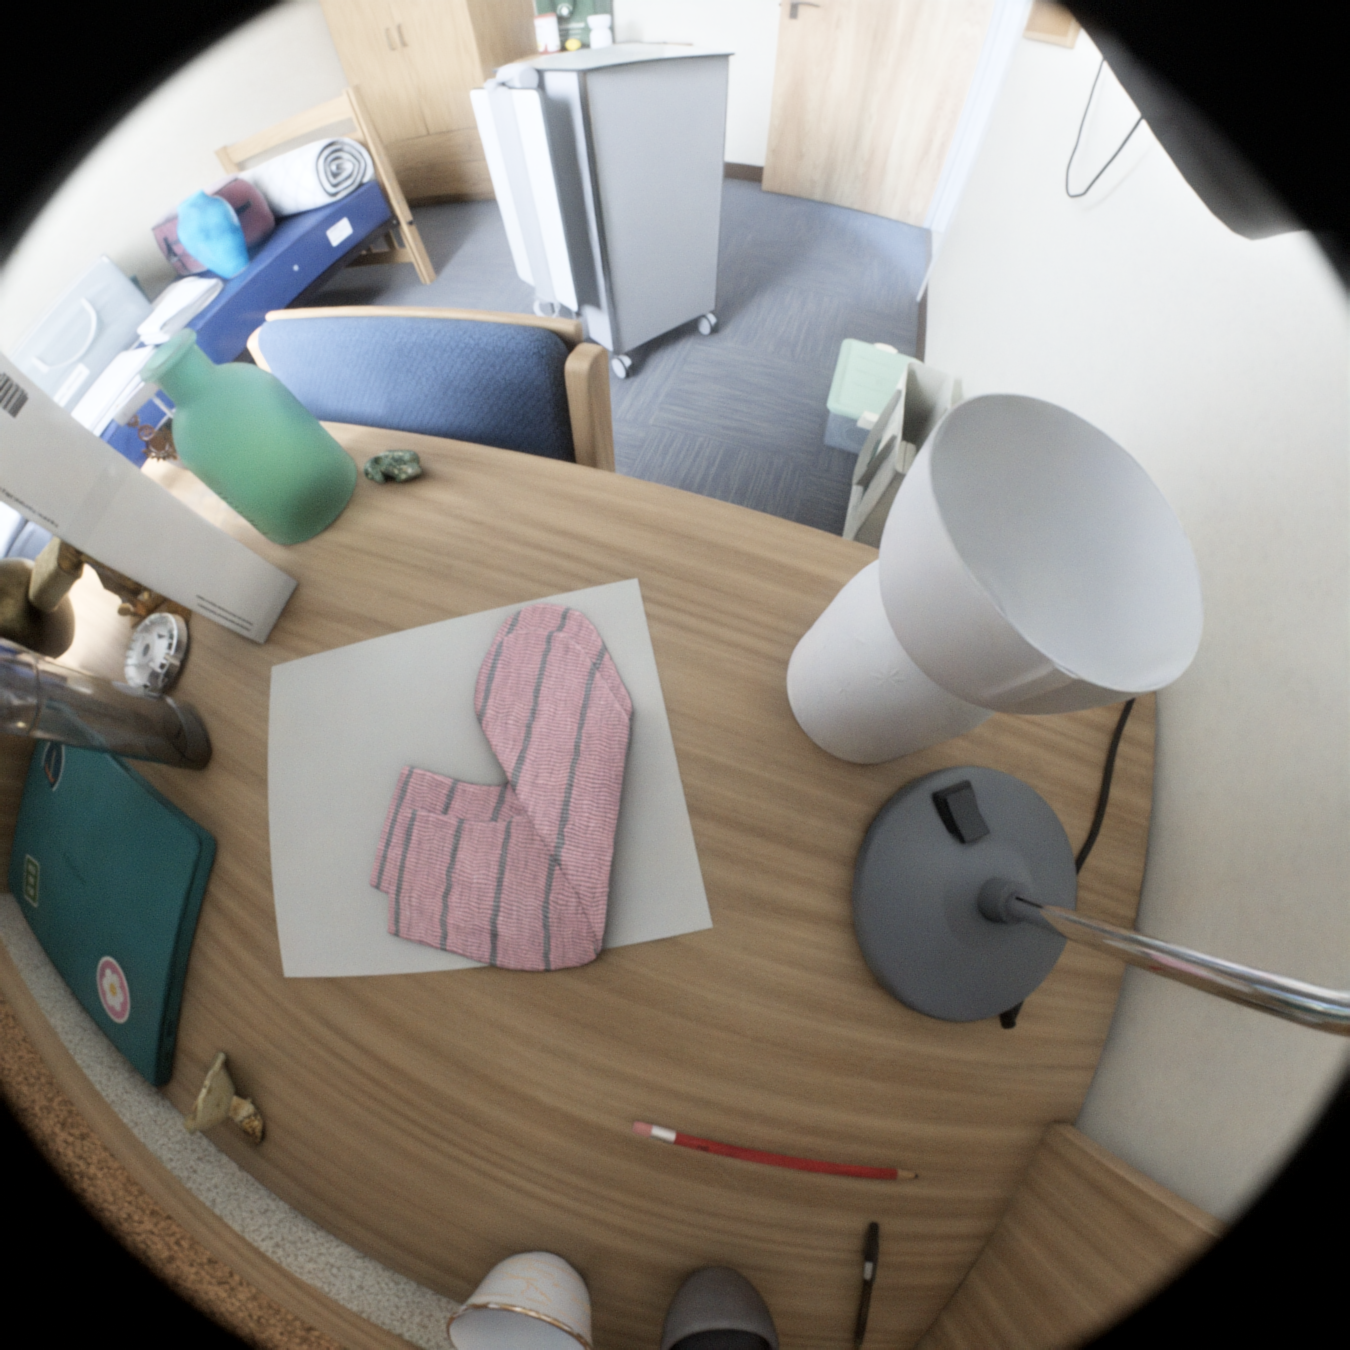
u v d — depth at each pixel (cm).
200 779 25.6
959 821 21.7
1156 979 18.8
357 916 23.2
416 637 28.1
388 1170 18.5
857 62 105.9
